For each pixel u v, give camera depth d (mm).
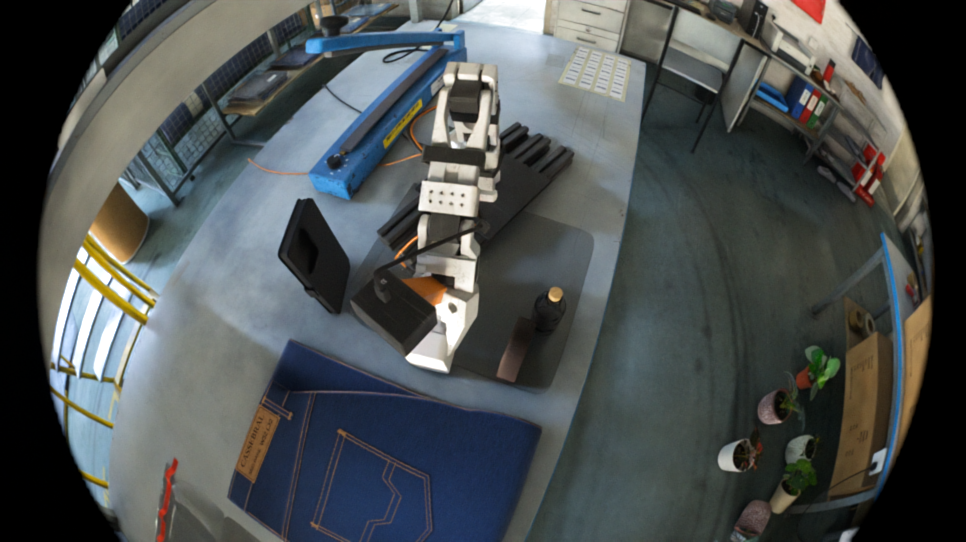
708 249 1510
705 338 1305
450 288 374
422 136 687
